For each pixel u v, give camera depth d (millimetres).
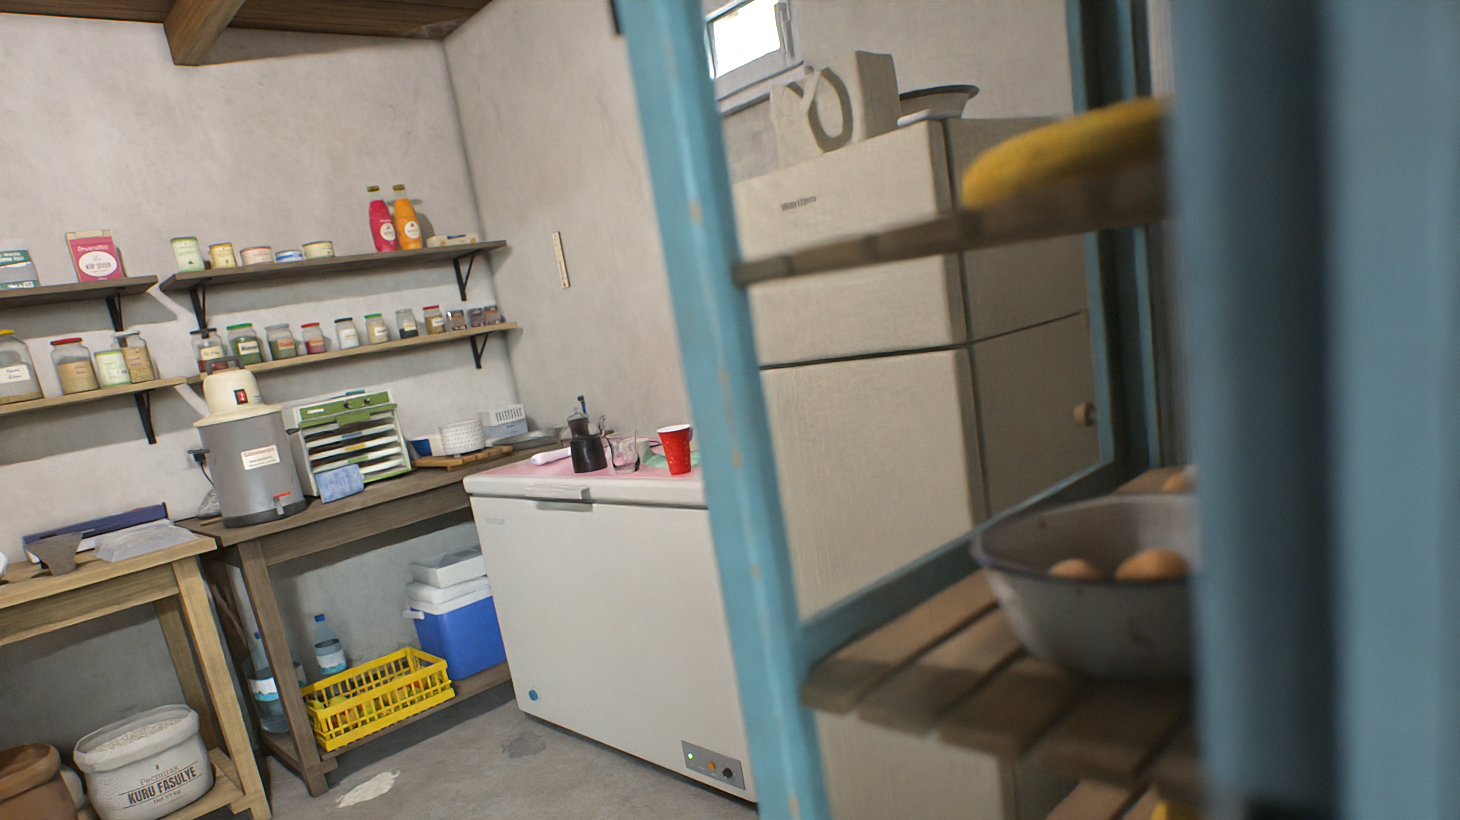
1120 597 528
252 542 2515
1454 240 181
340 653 3073
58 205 2682
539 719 2943
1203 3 220
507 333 3665
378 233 3166
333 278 3227
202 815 2680
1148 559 641
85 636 2776
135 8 2700
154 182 2843
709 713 2157
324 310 3212
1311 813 273
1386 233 188
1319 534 232
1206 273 235
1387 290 191
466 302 3572
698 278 573
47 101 2653
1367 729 216
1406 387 193
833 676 607
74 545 2256
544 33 2989
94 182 2738
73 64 2690
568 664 2608
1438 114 178
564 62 2954
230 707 2499
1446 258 183
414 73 3386
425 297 3459
